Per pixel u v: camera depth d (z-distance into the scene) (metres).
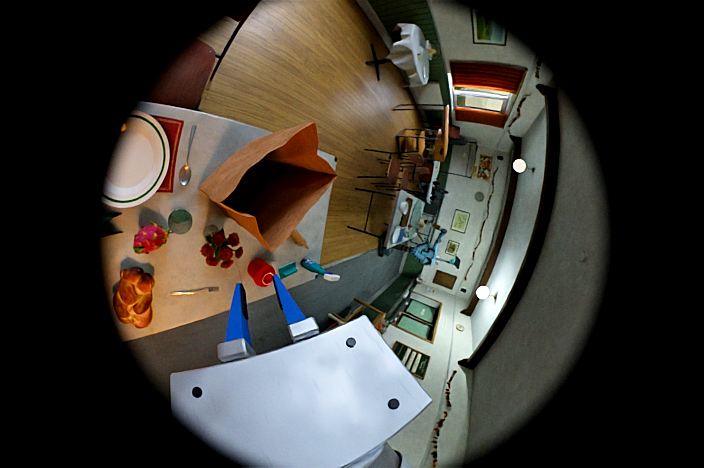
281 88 1.017
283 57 0.876
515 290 1.906
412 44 1.118
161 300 0.323
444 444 1.011
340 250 2.549
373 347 0.088
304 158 0.404
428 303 4.967
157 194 0.277
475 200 4.782
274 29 0.667
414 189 5.114
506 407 0.885
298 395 0.058
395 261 5.608
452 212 5.264
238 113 0.853
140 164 0.205
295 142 0.383
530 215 2.226
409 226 2.616
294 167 0.486
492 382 1.456
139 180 0.215
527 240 2.182
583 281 0.703
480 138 3.967
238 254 0.404
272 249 0.333
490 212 4.539
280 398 0.055
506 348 1.623
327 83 1.344
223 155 0.419
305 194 0.418
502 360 1.554
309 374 0.069
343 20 1.029
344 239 2.553
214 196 0.239
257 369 0.064
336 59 1.271
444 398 1.730
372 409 0.057
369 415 0.054
